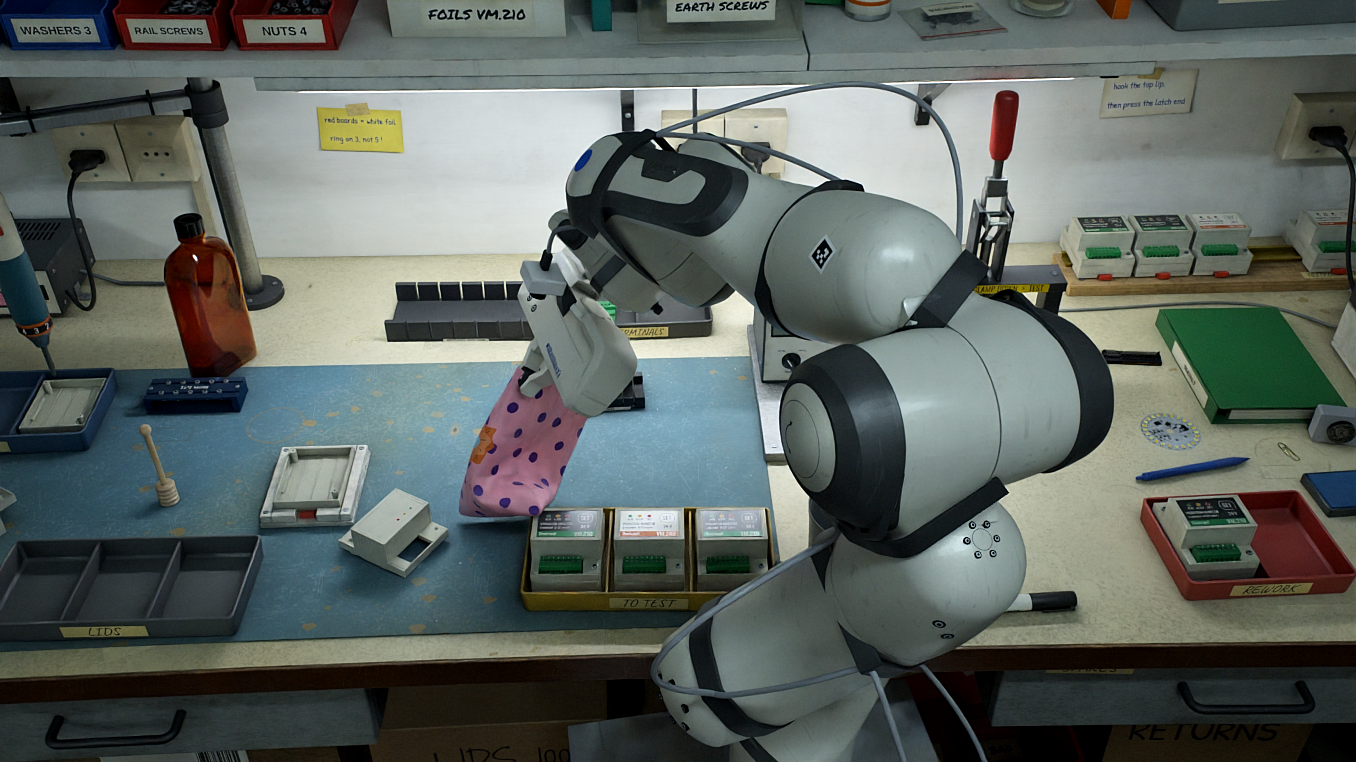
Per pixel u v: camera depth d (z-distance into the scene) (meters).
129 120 1.668
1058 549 1.351
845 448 0.727
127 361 1.621
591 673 1.250
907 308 0.791
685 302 1.127
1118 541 1.361
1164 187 1.797
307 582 1.314
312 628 1.265
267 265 1.800
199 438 1.497
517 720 1.779
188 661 1.237
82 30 1.346
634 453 1.472
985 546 0.783
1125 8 1.414
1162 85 1.699
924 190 1.786
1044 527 1.377
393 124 1.695
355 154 1.723
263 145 1.712
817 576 0.888
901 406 0.731
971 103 1.707
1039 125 1.730
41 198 1.752
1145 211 1.820
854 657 0.858
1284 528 1.372
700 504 1.403
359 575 1.321
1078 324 1.678
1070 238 1.754
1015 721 1.362
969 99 1.703
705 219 0.916
